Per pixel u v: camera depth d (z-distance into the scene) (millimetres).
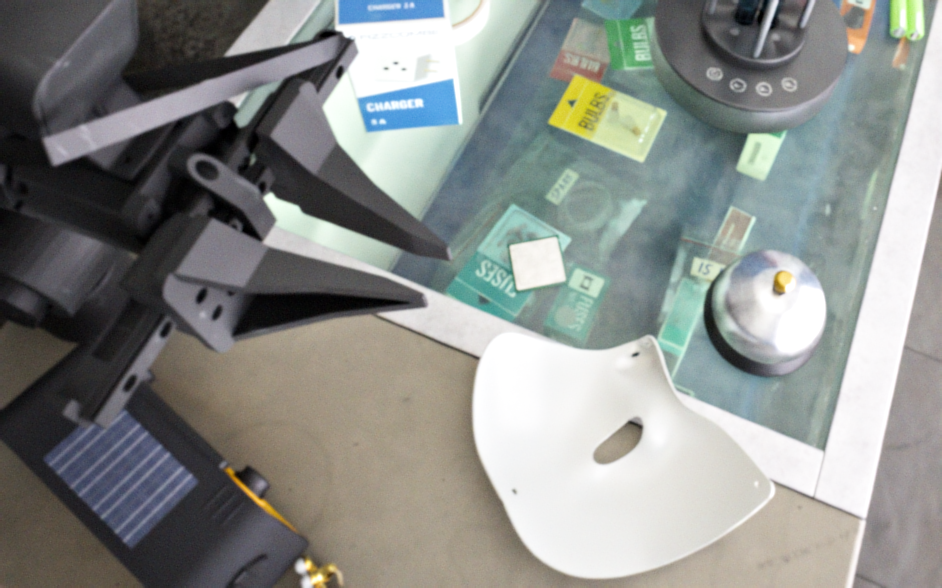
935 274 1695
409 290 313
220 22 1790
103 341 299
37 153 258
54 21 253
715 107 668
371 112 628
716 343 590
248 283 300
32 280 437
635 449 547
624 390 564
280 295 338
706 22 685
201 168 315
